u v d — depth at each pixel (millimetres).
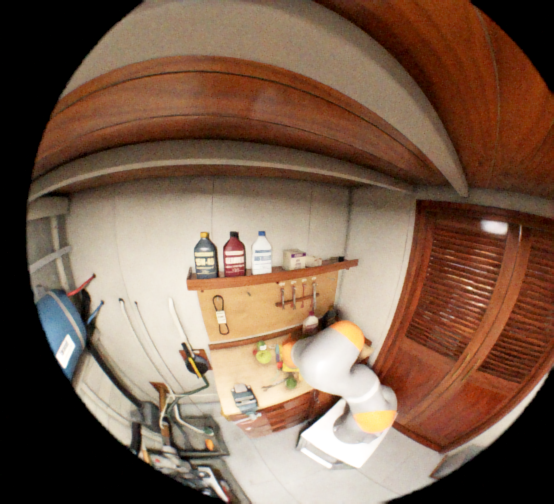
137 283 557
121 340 424
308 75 88
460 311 590
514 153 111
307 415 793
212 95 147
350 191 1283
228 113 206
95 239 363
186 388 693
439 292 736
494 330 350
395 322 895
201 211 746
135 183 505
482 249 526
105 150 137
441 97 112
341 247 1319
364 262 1175
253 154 357
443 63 58
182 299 725
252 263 838
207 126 236
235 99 170
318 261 1059
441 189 677
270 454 387
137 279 557
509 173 196
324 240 1211
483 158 213
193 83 110
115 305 442
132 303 527
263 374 726
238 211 857
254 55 62
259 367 778
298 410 665
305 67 79
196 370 661
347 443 294
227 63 95
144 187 543
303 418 741
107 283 418
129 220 512
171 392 558
